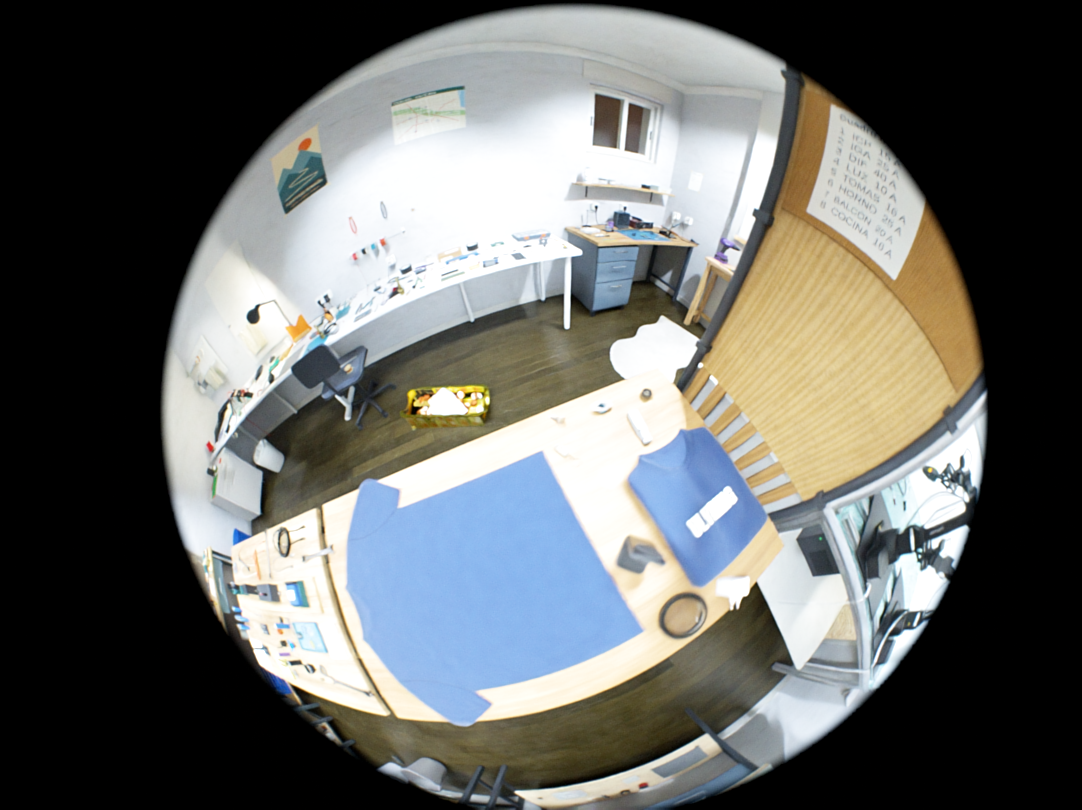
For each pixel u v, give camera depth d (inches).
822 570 23.76
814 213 6.32
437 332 77.60
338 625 8.79
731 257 57.90
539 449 22.30
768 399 18.44
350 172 17.98
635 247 62.47
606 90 23.01
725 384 23.30
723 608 13.61
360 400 55.36
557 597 14.96
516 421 58.00
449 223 49.04
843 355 9.68
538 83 17.59
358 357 45.81
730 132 25.37
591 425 23.91
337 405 58.31
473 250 54.79
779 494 19.37
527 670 10.87
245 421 33.27
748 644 25.95
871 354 7.16
